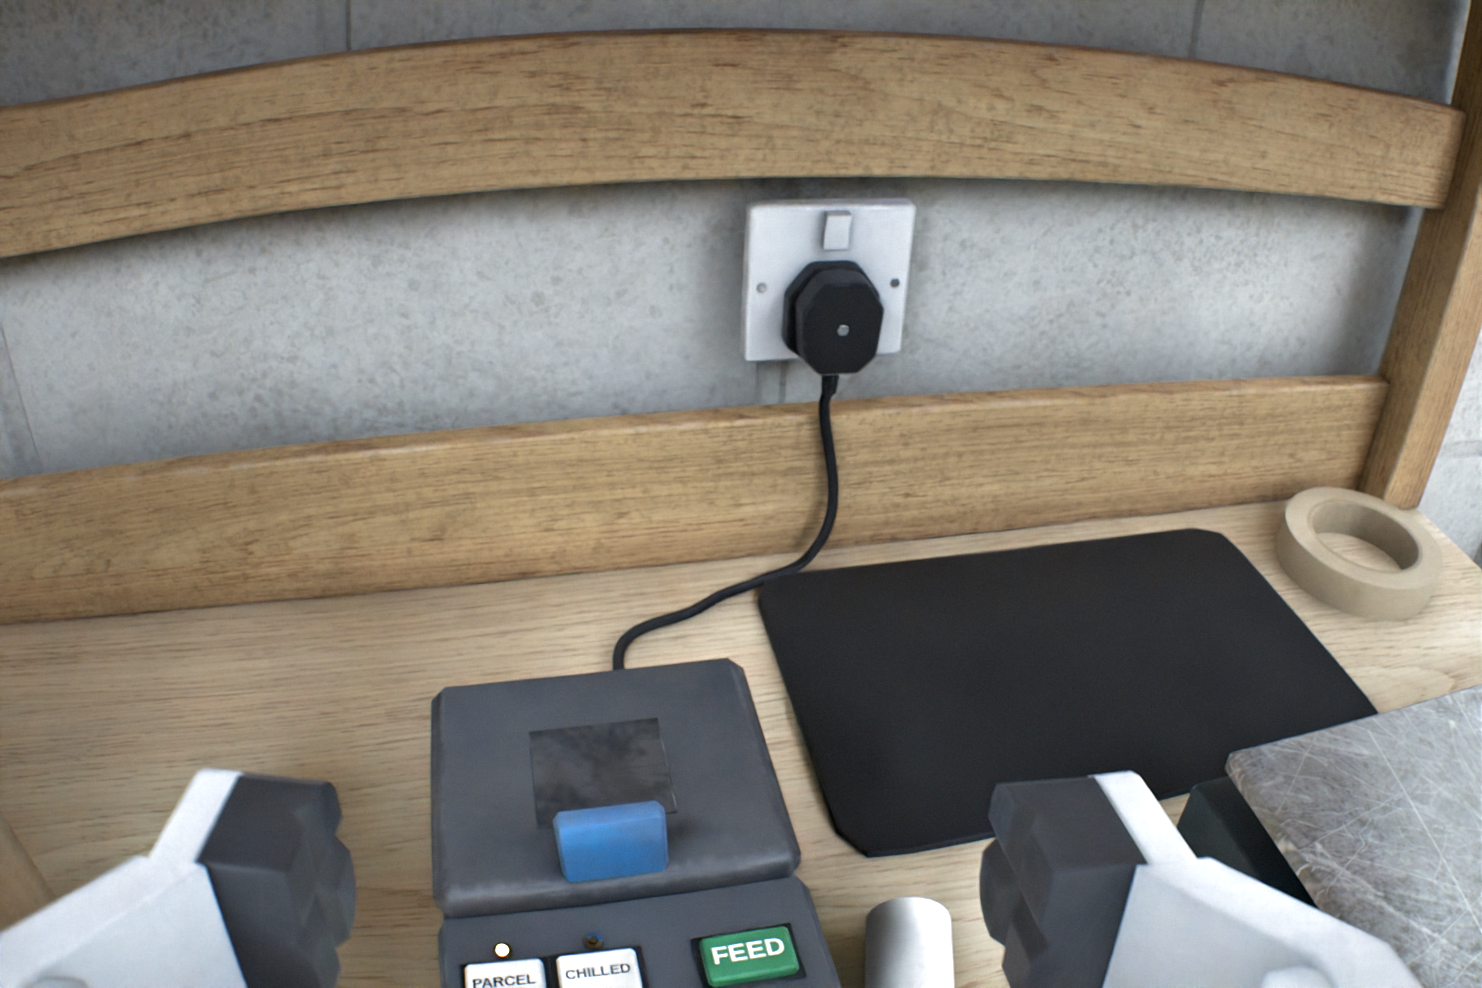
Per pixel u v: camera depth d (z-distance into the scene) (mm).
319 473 503
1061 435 627
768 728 502
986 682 536
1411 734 407
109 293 451
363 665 505
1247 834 385
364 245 489
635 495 567
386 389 535
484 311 529
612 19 468
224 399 506
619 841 291
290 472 498
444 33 446
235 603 527
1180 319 659
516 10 451
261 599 530
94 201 386
